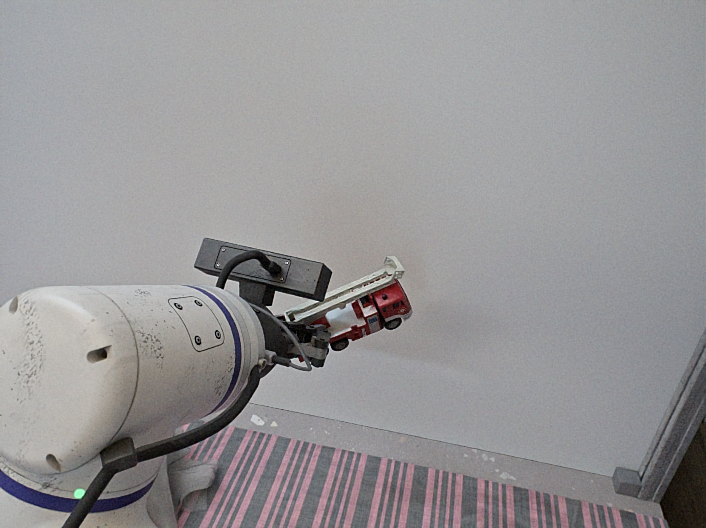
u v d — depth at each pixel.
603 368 0.746
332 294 0.604
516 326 0.742
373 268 0.746
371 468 0.832
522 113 0.603
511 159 0.630
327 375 0.864
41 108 0.733
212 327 0.368
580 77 0.573
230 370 0.381
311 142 0.673
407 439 0.884
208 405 0.373
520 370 0.778
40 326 0.290
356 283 0.608
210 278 0.817
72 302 0.289
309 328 0.557
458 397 0.828
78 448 0.281
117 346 0.285
